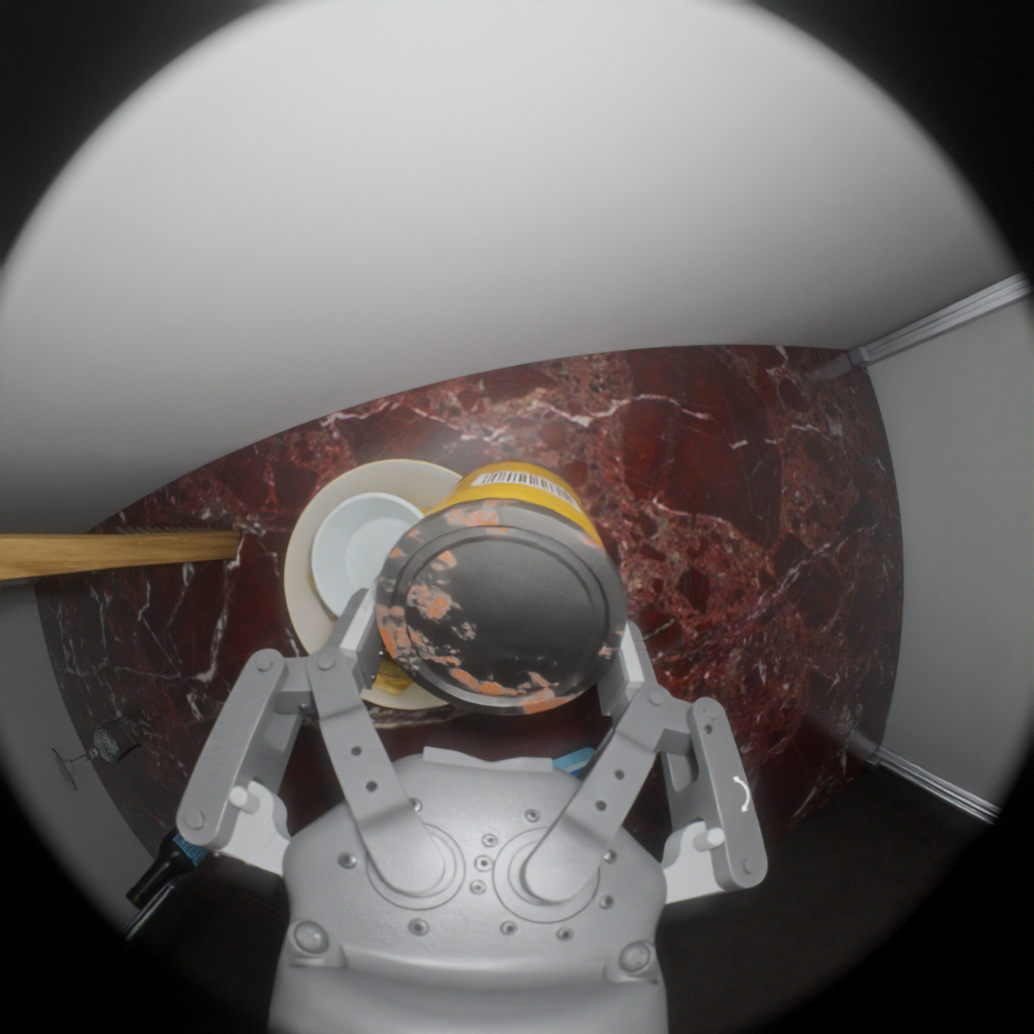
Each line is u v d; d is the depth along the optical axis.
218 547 0.248
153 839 0.234
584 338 0.272
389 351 0.221
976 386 0.142
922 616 0.292
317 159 0.064
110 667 0.255
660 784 0.302
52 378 0.061
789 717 0.315
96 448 0.140
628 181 0.103
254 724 0.058
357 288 0.146
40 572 0.065
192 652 0.272
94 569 0.110
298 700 0.077
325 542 0.210
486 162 0.088
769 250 0.146
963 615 0.202
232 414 0.216
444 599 0.097
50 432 0.087
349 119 0.052
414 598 0.098
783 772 0.314
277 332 0.153
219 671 0.274
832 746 0.322
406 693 0.245
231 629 0.278
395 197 0.096
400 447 0.294
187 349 0.124
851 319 0.235
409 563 0.096
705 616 0.308
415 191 0.095
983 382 0.128
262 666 0.072
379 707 0.287
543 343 0.269
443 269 0.152
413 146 0.072
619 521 0.305
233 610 0.279
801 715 0.317
